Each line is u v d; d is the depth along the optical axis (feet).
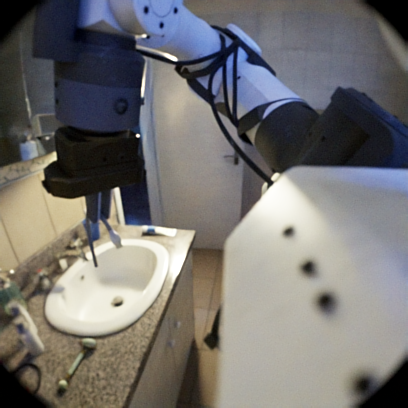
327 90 5.849
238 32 1.091
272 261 0.287
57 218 3.080
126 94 0.665
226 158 6.549
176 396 3.288
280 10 5.281
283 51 5.680
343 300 0.174
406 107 5.546
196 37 0.904
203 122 6.223
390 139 0.484
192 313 4.264
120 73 0.615
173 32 0.786
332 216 0.262
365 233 0.216
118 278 3.276
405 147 0.507
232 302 0.290
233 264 0.358
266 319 0.225
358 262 0.189
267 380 0.172
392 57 5.127
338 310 0.172
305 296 0.208
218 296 5.905
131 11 0.490
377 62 5.287
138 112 0.762
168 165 6.830
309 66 5.701
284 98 0.895
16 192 2.411
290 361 0.171
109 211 0.997
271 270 0.276
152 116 6.459
